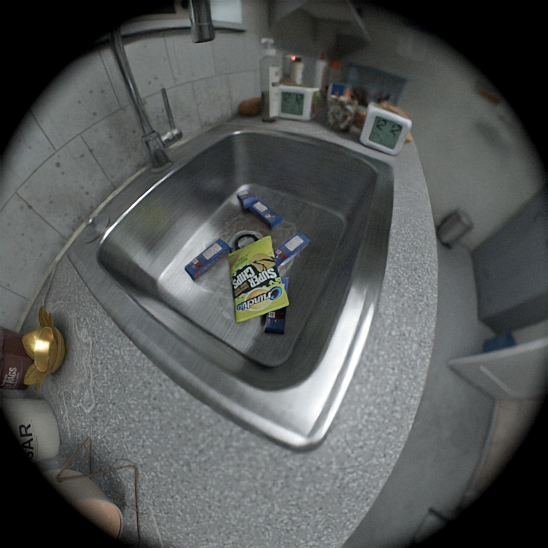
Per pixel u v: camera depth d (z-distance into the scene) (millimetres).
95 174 218
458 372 850
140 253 308
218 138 356
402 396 132
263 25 245
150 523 65
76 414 111
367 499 87
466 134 667
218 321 339
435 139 885
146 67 159
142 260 319
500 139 471
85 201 225
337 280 254
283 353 314
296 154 382
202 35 72
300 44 409
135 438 113
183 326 234
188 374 144
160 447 112
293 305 354
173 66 198
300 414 130
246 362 256
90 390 127
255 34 257
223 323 338
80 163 179
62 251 214
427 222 237
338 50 675
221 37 209
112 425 114
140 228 286
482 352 891
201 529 72
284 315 322
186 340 166
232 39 232
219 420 129
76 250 213
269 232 434
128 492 80
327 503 90
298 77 465
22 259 137
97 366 141
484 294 1022
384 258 197
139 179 291
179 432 121
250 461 113
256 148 413
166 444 114
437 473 539
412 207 251
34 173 110
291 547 63
